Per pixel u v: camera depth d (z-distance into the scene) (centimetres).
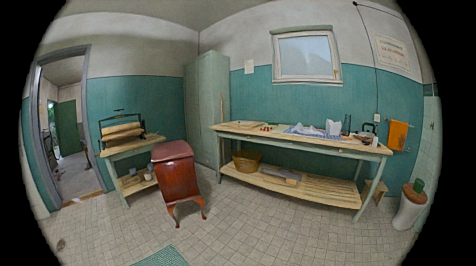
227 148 206.7
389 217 37.5
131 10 82.4
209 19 163.8
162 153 85.4
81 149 247.1
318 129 114.0
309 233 74.9
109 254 36.8
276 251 66.1
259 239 80.1
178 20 151.1
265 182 129.1
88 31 47.1
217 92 170.4
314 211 98.5
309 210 101.8
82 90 73.2
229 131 134.7
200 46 210.4
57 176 72.9
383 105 66.4
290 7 99.3
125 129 113.1
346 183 96.6
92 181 122.7
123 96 126.7
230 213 112.5
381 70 56.6
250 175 145.4
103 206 86.0
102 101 102.4
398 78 39.9
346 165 109.3
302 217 95.2
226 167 167.4
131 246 56.1
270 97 156.4
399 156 53.7
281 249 67.0
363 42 60.7
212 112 170.2
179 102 205.8
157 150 91.6
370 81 72.1
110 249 42.0
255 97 169.5
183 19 151.4
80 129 245.5
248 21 141.8
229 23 160.8
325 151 80.2
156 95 168.9
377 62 57.2
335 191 90.8
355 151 64.0
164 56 163.2
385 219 40.1
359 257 28.0
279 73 152.3
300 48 126.3
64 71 92.5
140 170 152.5
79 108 230.7
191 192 93.3
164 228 86.4
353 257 32.0
